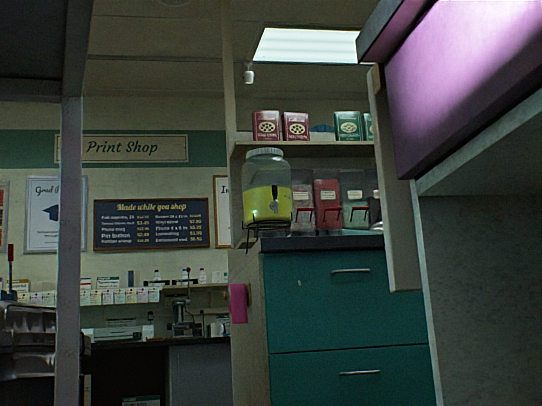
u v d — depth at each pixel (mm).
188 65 5748
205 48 5491
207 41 5385
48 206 5824
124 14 4921
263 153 2432
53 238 5760
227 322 5865
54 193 5863
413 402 1966
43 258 5708
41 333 1452
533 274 869
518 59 608
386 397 1954
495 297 849
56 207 5835
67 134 936
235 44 5465
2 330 1413
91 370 5536
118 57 5482
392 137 887
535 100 620
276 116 4386
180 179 6130
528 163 765
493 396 814
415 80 818
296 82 6225
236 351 2377
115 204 5936
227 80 4672
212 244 6028
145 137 6158
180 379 5069
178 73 5876
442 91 750
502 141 685
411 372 1988
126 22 5028
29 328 1474
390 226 894
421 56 802
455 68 721
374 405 1941
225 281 5822
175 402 5019
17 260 5663
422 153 800
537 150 722
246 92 6351
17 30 826
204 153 6242
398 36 859
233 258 2566
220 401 5084
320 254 2030
